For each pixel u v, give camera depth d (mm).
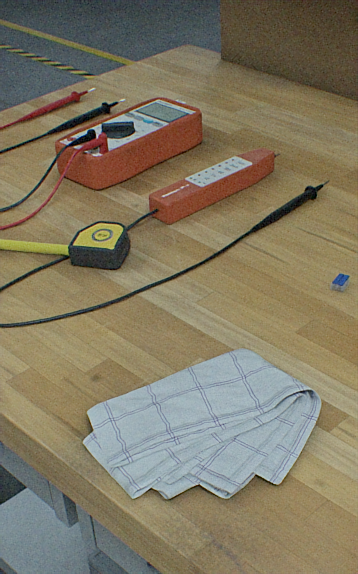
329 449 689
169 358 785
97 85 1318
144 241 946
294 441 685
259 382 719
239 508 643
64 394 749
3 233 970
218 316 833
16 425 722
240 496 652
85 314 842
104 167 1025
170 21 4460
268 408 698
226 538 621
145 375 767
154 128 1079
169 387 727
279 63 1309
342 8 1180
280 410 698
